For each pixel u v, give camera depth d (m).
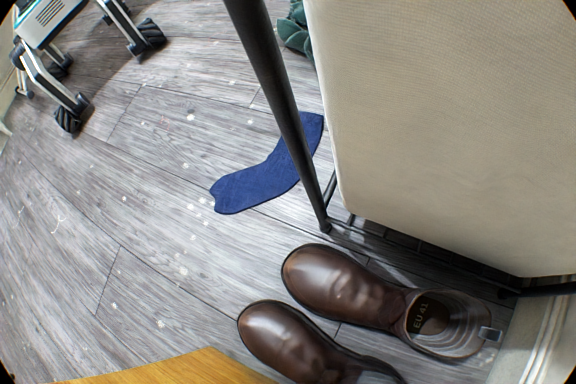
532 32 0.057
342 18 0.098
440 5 0.072
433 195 0.209
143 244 0.555
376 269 0.458
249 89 0.626
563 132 0.083
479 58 0.082
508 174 0.134
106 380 0.204
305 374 0.344
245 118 0.602
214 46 0.705
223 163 0.576
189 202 0.563
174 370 0.310
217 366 0.389
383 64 0.112
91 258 0.572
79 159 0.686
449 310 0.373
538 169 0.115
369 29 0.097
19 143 0.843
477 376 0.354
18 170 0.780
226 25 0.730
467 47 0.081
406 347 0.405
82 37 0.986
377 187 0.241
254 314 0.423
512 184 0.142
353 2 0.088
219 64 0.675
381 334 0.421
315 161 0.540
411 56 0.101
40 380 0.487
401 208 0.268
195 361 0.369
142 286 0.525
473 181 0.158
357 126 0.167
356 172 0.234
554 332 0.239
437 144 0.147
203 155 0.592
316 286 0.416
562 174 0.102
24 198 0.714
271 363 0.392
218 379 0.345
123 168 0.631
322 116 0.564
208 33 0.733
